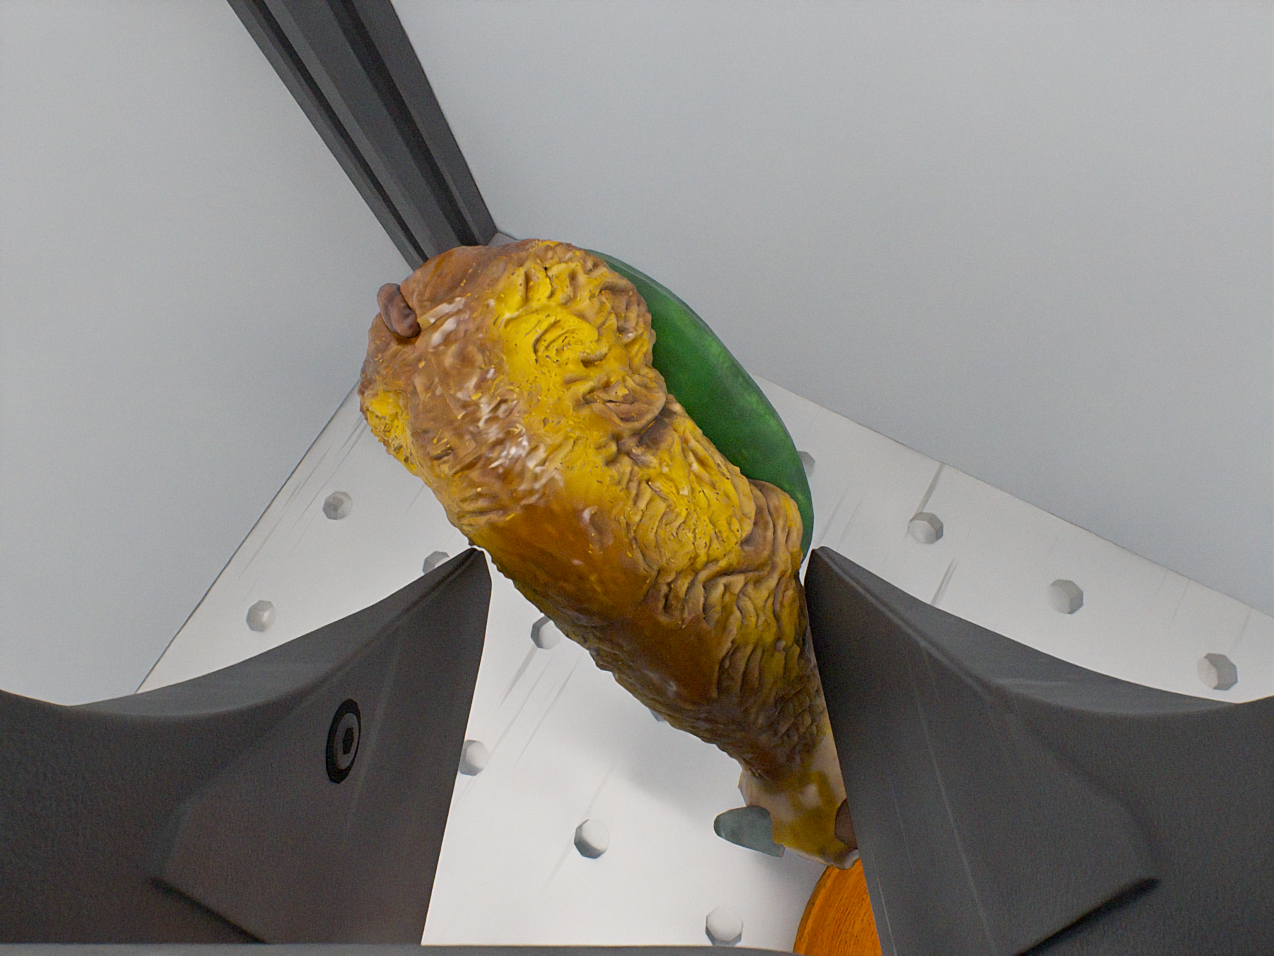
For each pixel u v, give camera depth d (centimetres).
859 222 20.8
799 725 13.4
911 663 9.4
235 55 23.0
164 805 5.5
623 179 25.0
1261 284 16.0
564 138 24.7
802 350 28.6
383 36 23.5
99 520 26.3
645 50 19.4
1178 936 5.1
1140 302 18.1
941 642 9.0
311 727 7.6
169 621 31.4
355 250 30.9
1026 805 6.8
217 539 31.6
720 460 13.4
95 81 20.1
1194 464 22.3
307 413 32.9
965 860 8.2
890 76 16.3
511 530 11.1
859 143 18.4
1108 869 5.7
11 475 22.9
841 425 31.6
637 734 28.9
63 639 27.3
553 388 11.0
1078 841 6.1
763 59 17.7
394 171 26.4
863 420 31.0
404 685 10.1
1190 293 17.1
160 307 24.6
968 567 29.3
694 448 12.7
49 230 20.7
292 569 32.5
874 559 29.8
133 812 5.2
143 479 27.1
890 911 10.7
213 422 28.7
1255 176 14.1
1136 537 27.7
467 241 33.0
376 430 12.7
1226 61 12.7
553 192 28.2
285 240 27.7
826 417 31.8
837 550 30.1
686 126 21.1
